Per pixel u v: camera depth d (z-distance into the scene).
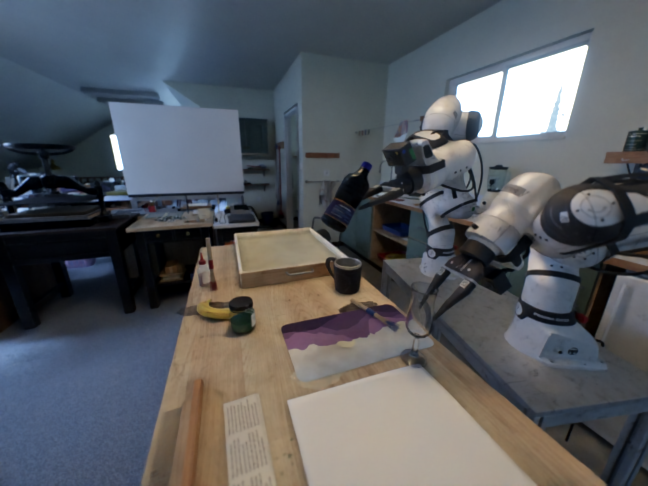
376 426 0.438
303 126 3.400
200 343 0.640
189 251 2.884
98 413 1.376
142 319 2.182
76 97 5.288
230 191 3.273
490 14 2.213
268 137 5.151
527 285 0.727
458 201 1.062
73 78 4.273
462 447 0.407
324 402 0.481
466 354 0.780
